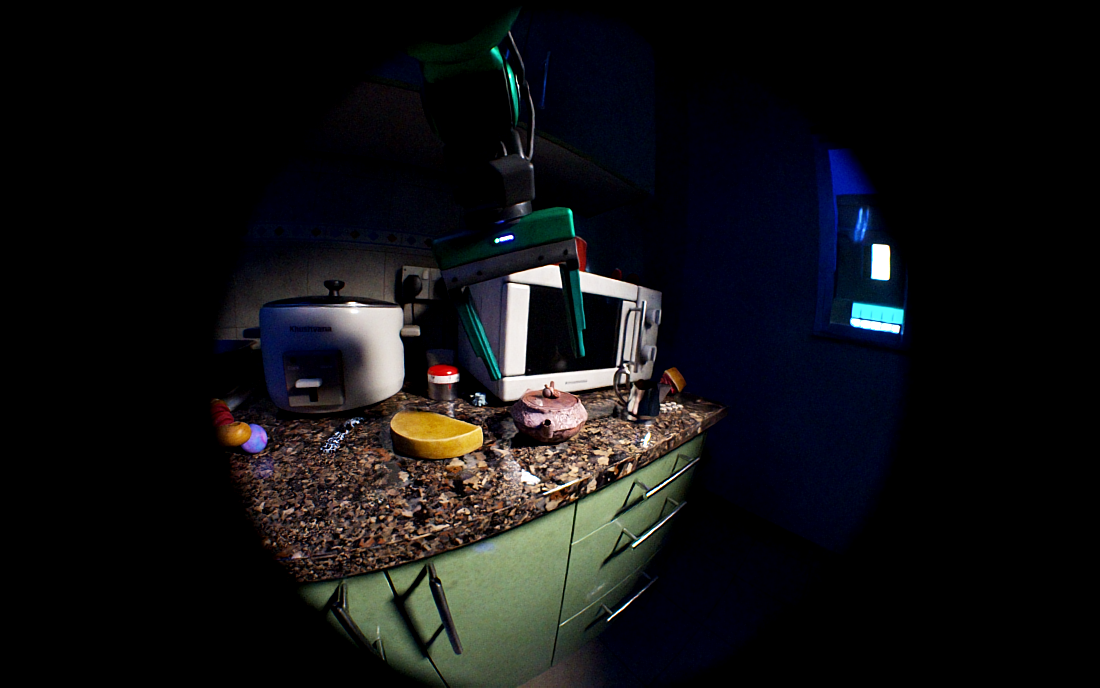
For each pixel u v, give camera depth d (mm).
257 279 395
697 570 891
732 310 1249
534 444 332
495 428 367
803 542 878
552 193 753
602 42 468
